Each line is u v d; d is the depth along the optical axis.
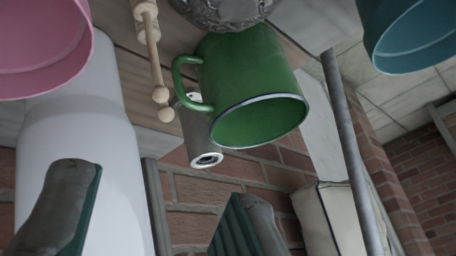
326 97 2.151
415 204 3.262
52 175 0.092
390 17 0.267
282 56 0.366
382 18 0.274
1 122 0.418
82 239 0.079
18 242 0.072
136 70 0.398
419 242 1.806
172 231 0.627
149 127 0.508
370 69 2.245
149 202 0.549
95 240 0.226
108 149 0.263
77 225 0.080
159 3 0.328
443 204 3.130
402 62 0.341
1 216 0.436
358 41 1.959
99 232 0.229
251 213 0.107
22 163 0.256
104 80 0.302
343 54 2.030
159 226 0.534
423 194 3.240
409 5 0.255
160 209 0.551
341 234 0.844
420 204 3.237
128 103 0.447
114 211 0.242
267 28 0.378
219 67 0.351
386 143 3.529
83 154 0.252
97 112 0.273
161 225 0.538
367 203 0.705
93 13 0.319
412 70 0.338
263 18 0.322
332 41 0.440
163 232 0.534
